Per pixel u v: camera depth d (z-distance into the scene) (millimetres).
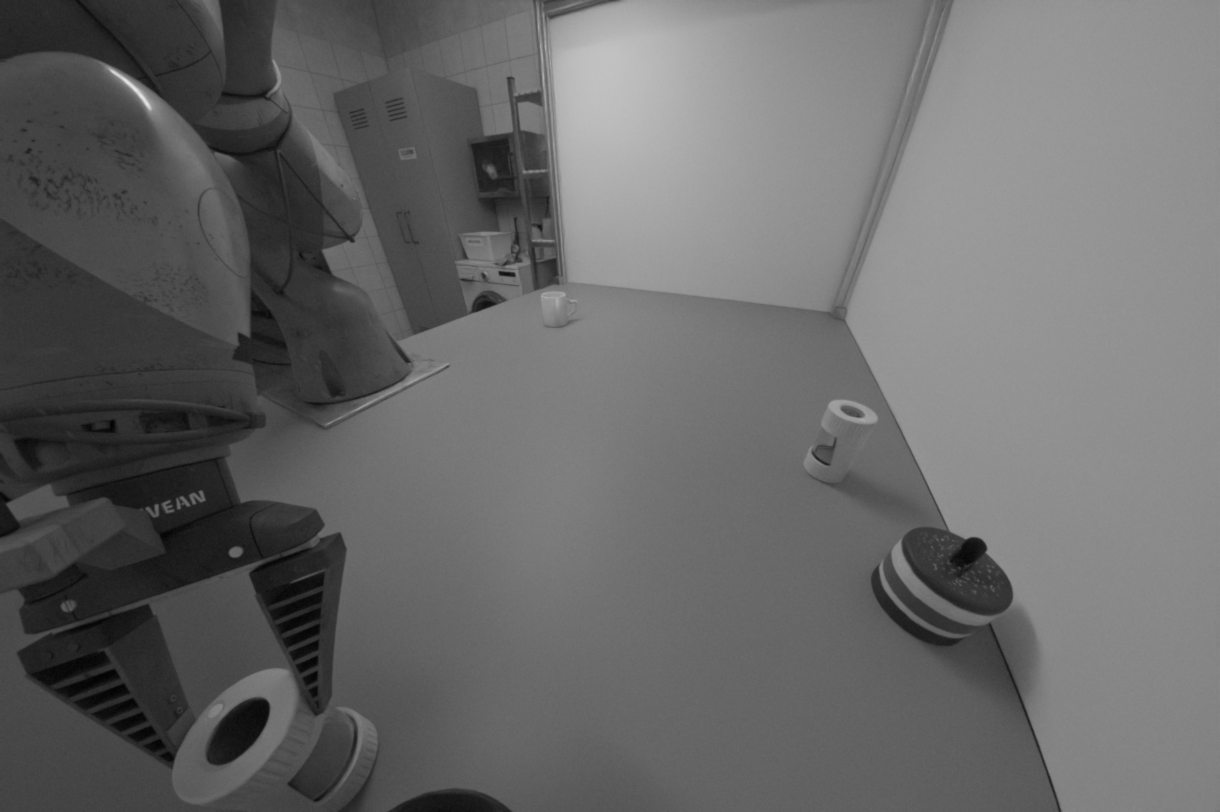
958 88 598
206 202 153
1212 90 171
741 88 976
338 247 2257
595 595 328
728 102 1008
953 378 449
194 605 309
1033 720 227
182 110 197
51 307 108
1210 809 111
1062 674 217
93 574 130
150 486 138
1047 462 278
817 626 299
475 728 240
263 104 362
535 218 2341
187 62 180
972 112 531
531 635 296
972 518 352
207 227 153
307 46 1809
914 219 703
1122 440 219
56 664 125
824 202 1030
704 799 208
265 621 300
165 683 154
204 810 193
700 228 1237
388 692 257
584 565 356
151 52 163
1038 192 351
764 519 406
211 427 149
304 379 614
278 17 1658
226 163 442
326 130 2016
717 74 983
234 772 142
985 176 464
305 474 474
